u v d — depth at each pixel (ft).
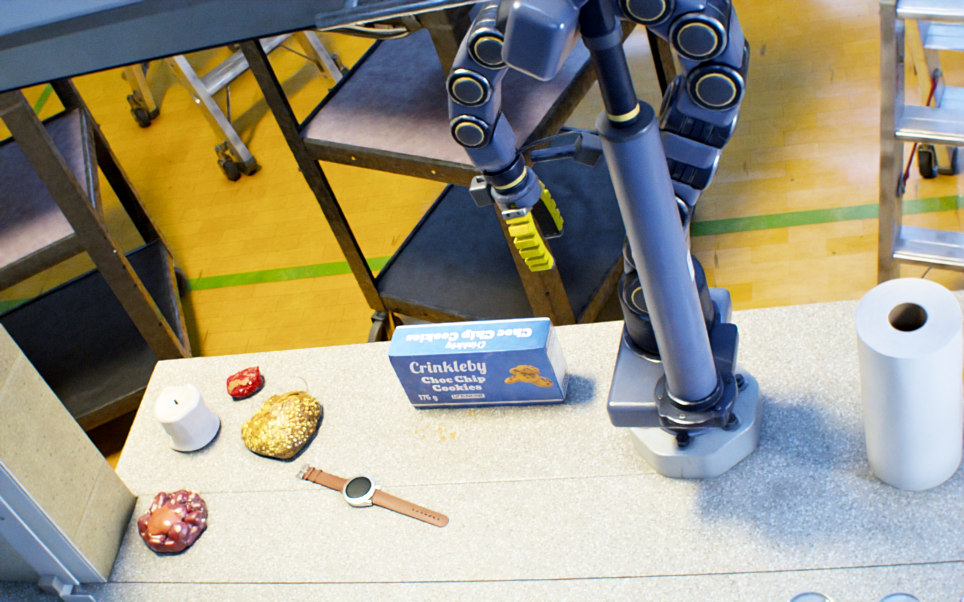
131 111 13.865
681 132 3.827
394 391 5.705
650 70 11.756
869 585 4.284
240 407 5.956
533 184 4.255
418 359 5.319
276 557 5.256
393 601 4.914
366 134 8.579
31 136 8.291
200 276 11.788
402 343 5.374
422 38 9.213
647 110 3.526
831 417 4.831
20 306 11.275
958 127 7.452
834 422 4.810
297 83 13.609
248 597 5.155
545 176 10.152
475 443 5.341
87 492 5.402
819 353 5.066
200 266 11.896
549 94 8.226
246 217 12.197
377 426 5.590
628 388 4.475
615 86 3.407
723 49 3.545
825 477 4.654
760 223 9.909
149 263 11.094
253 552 5.315
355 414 5.684
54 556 5.154
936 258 7.828
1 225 9.357
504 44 3.330
